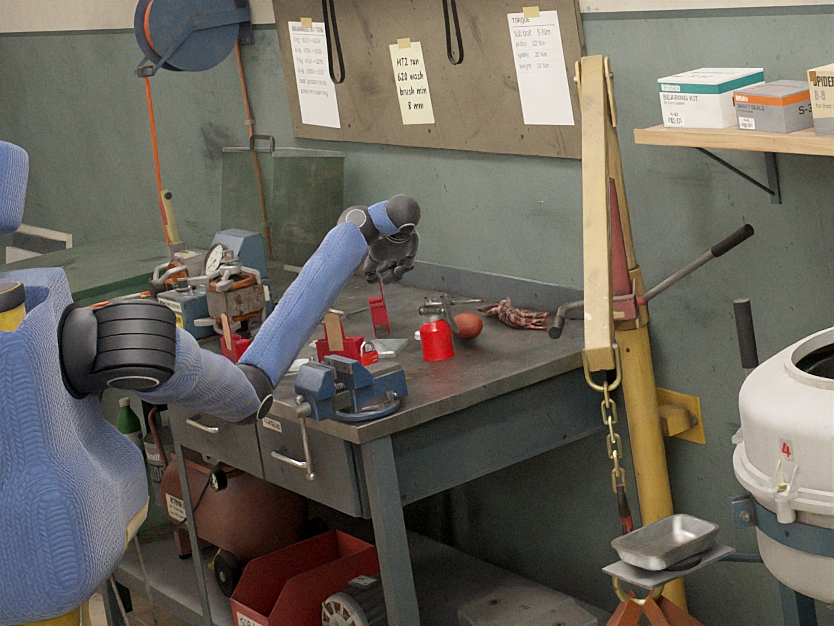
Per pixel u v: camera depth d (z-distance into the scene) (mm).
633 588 4075
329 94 4791
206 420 4074
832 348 2880
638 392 3716
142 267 5125
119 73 5975
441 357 3829
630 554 2743
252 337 4198
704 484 3795
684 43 3596
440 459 3659
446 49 4285
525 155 4122
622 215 3689
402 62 4458
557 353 3754
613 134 3678
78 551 2761
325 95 4810
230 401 3378
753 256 3539
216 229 5567
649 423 3724
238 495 4504
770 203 3472
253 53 5150
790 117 3104
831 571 2483
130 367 2952
